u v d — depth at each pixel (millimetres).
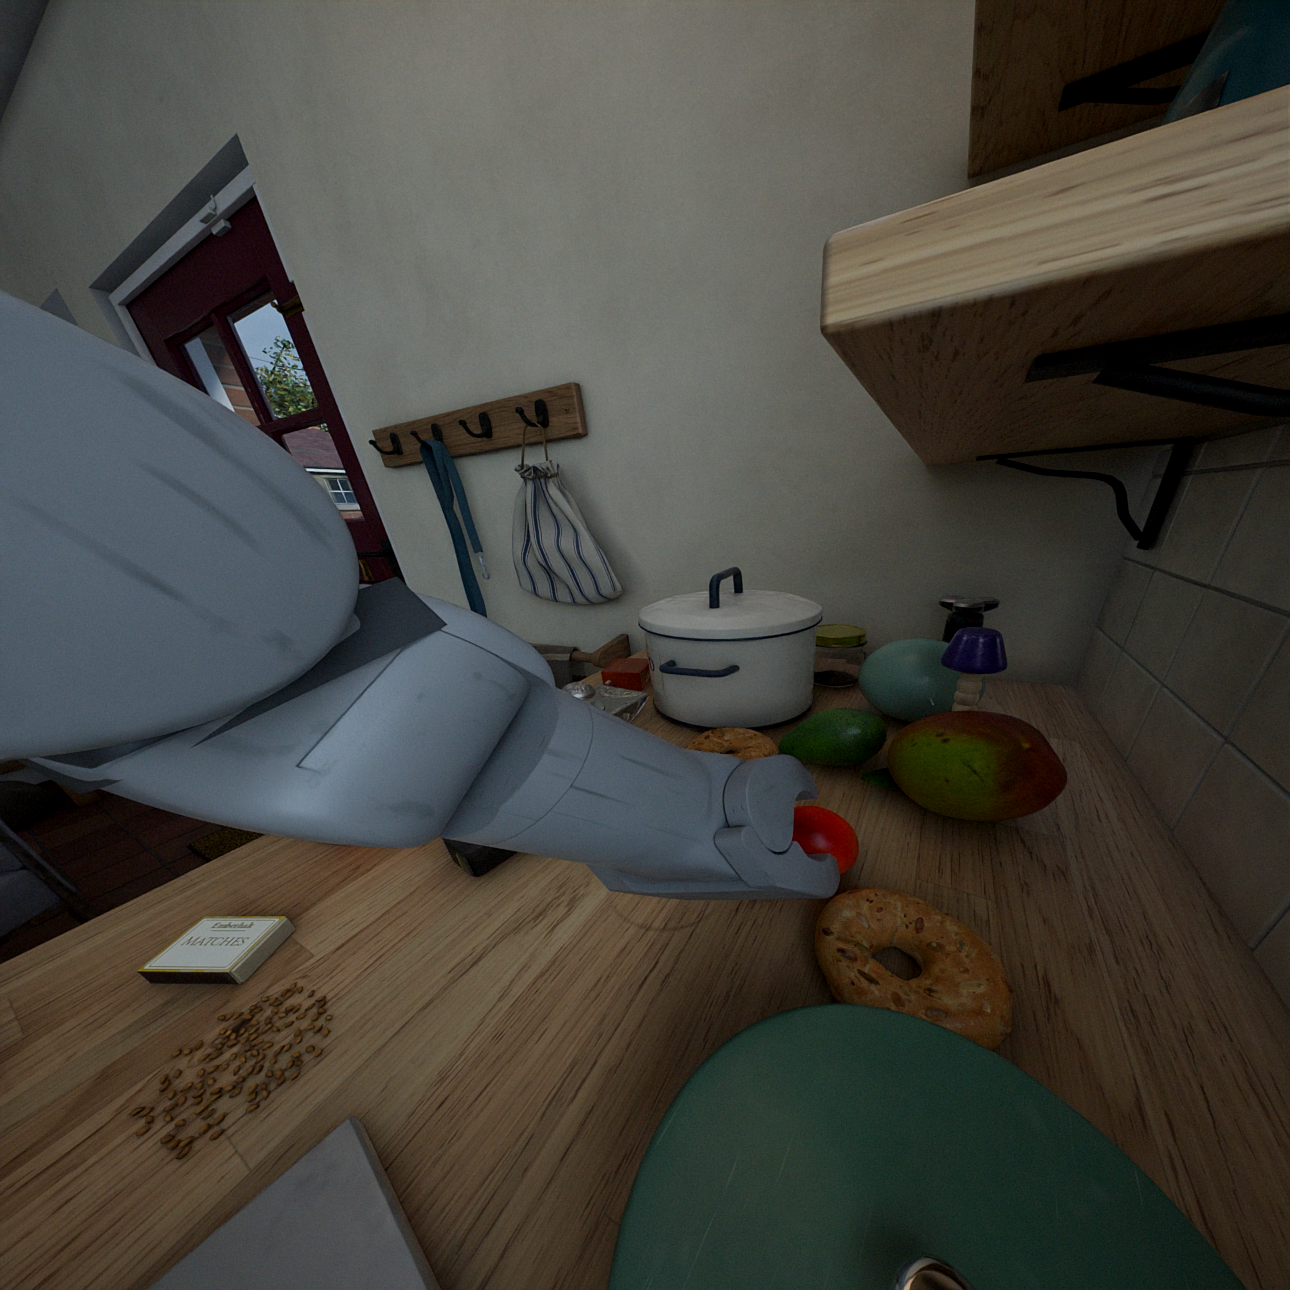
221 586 62
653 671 518
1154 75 318
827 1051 154
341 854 340
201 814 76
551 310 655
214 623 62
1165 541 396
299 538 71
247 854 346
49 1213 165
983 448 375
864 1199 120
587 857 147
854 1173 125
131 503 53
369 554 1132
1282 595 251
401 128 636
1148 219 79
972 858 303
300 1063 205
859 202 460
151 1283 148
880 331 107
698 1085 147
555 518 751
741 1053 155
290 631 71
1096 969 228
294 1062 208
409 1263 142
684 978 235
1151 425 294
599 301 619
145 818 1611
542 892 295
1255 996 212
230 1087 198
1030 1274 107
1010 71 313
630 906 281
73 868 1379
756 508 648
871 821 344
